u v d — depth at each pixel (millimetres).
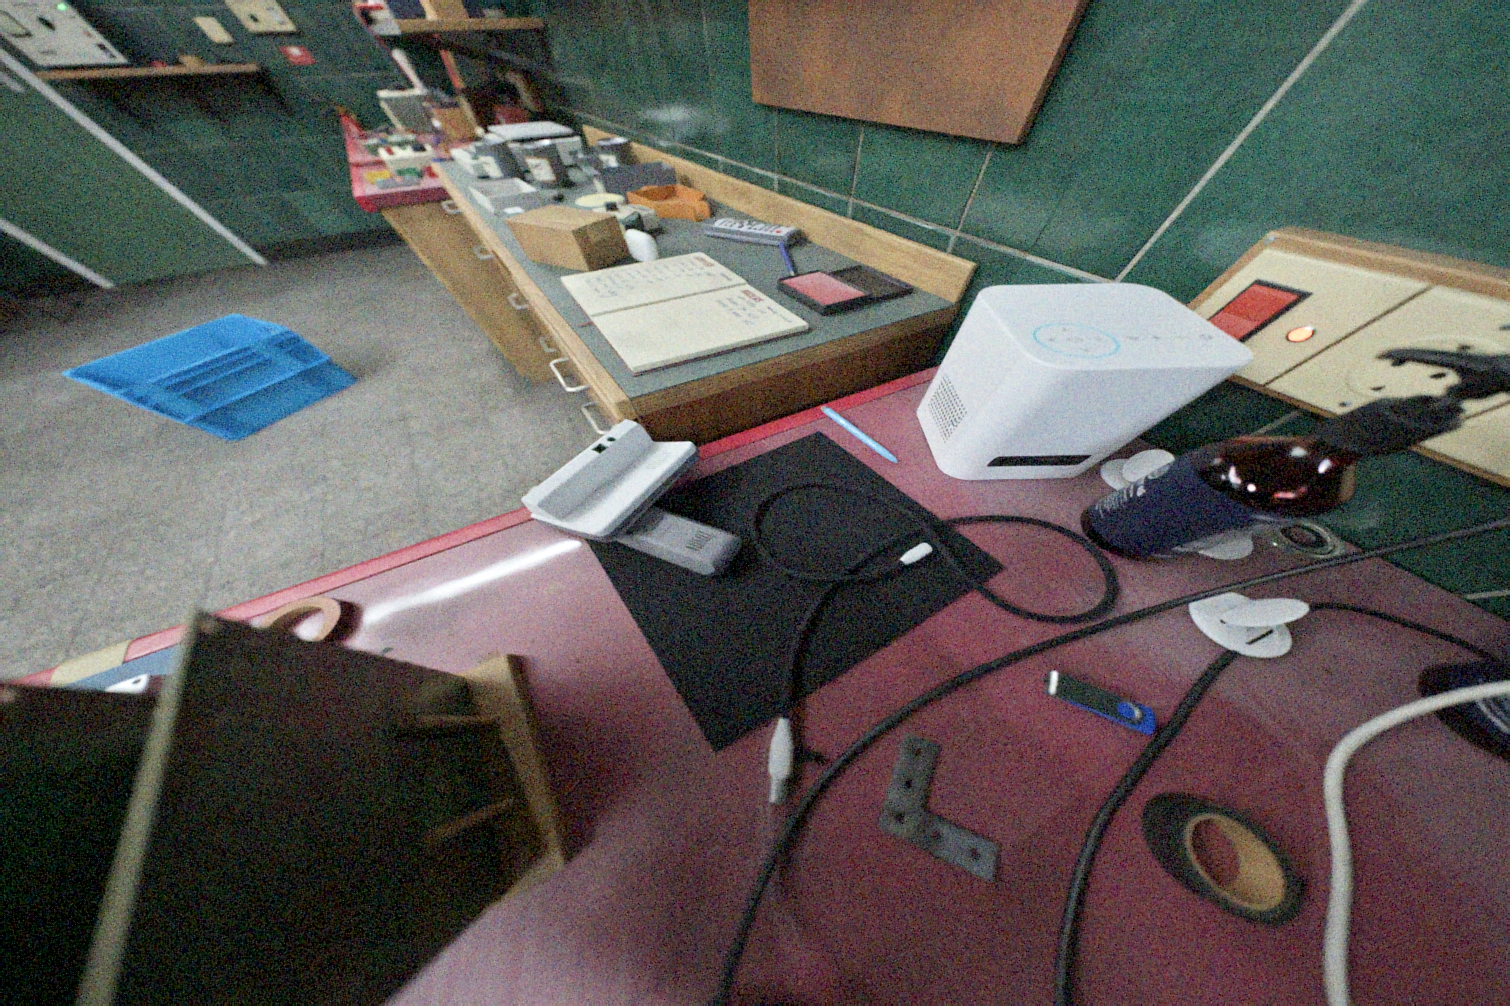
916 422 412
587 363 393
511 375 1779
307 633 276
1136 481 278
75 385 1779
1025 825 205
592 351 407
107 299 2364
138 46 1906
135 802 112
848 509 335
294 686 125
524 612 284
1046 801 211
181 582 1127
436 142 1445
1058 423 276
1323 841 199
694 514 334
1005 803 211
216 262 2595
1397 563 297
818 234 580
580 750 229
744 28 499
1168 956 175
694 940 181
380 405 1650
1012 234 385
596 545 316
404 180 1100
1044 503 340
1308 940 178
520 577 302
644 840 203
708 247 594
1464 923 180
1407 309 217
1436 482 261
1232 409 324
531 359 1624
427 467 1410
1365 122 213
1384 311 224
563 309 470
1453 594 287
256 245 2611
